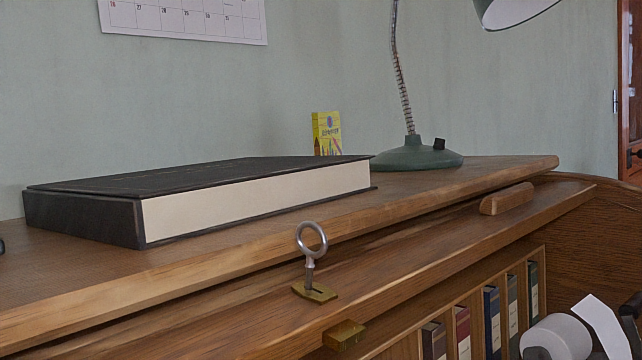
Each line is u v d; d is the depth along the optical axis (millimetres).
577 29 2018
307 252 321
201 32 735
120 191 364
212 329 278
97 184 437
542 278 776
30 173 582
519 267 725
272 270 406
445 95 1269
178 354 250
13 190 570
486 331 653
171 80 710
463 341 593
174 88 714
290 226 383
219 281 328
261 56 829
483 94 1424
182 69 723
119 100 656
